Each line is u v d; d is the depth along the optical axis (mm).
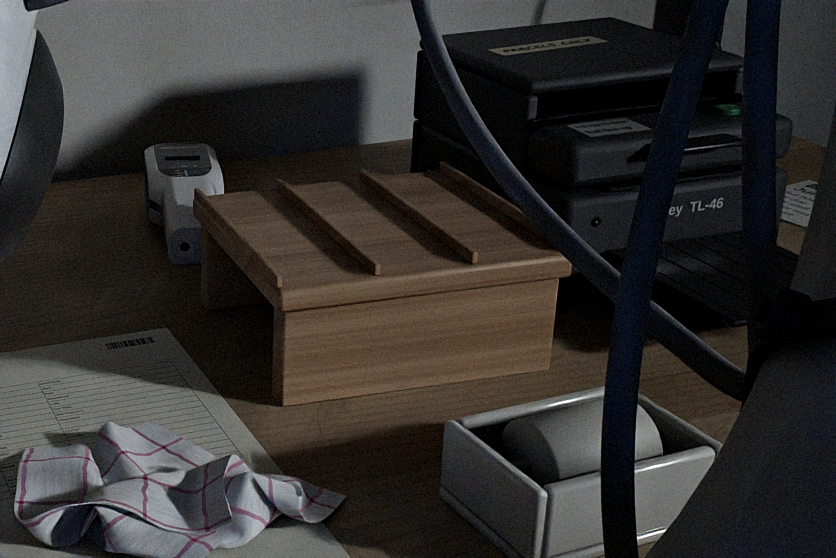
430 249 838
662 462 656
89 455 758
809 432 152
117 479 738
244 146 1309
